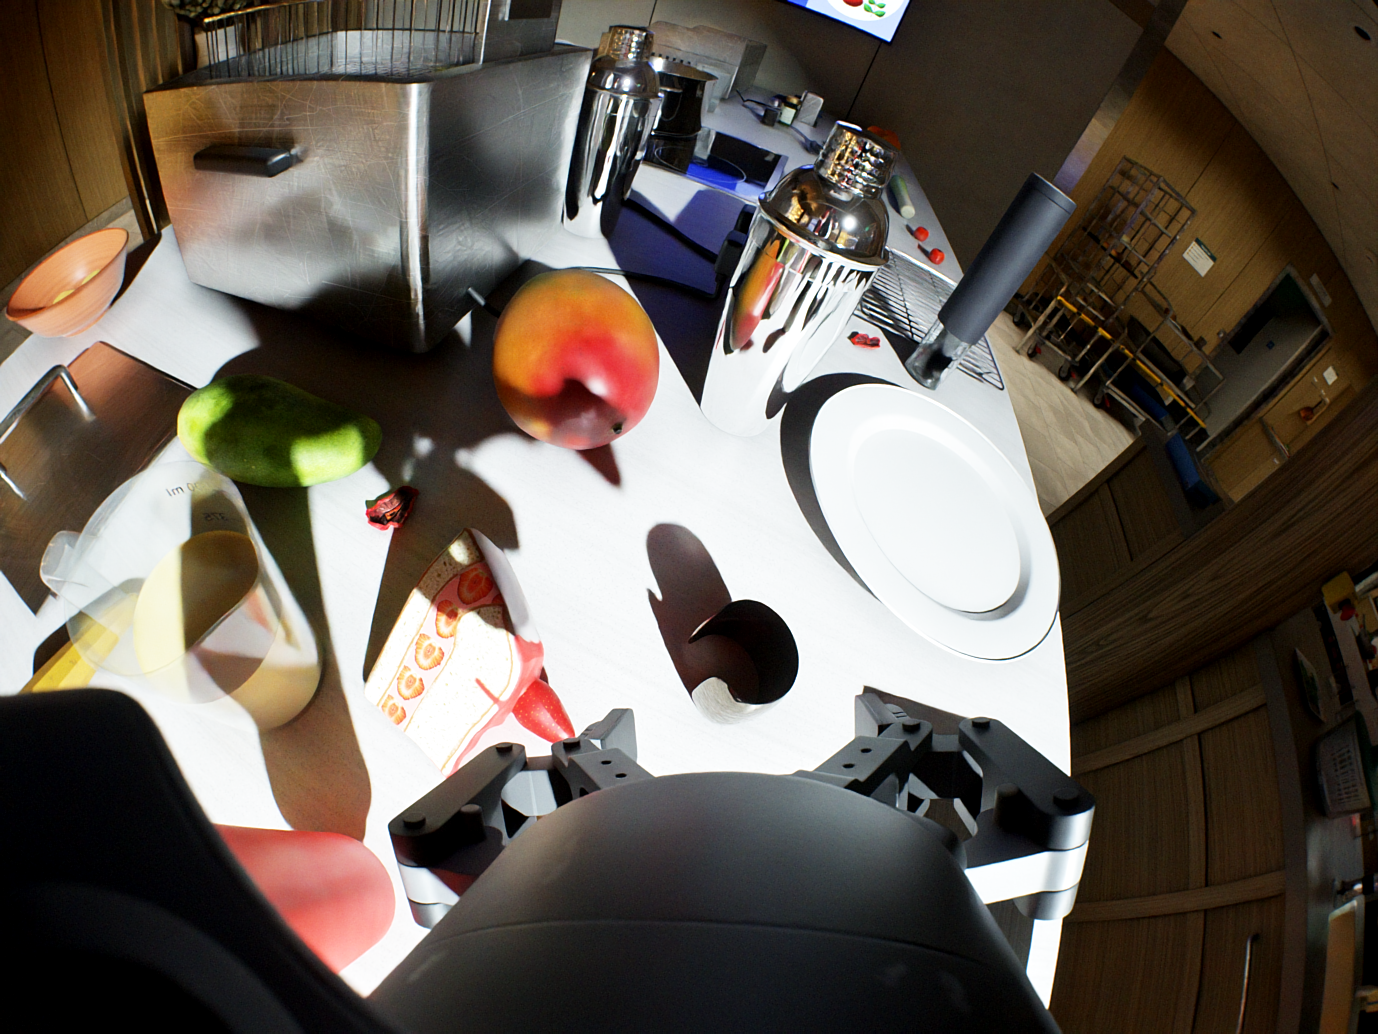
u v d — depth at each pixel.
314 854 0.115
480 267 0.370
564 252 0.499
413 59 0.346
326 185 0.246
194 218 0.278
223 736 0.198
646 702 0.276
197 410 0.231
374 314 0.327
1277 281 1.975
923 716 0.311
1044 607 0.370
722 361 0.357
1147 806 0.791
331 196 0.253
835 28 1.360
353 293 0.315
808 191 0.248
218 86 0.184
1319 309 1.832
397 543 0.288
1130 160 2.012
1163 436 1.161
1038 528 0.426
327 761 0.212
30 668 0.158
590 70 0.374
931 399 0.524
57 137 0.986
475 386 0.368
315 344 0.354
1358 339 1.679
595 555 0.318
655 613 0.307
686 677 0.290
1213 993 0.344
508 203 0.358
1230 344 3.146
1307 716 0.524
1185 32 1.033
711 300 0.510
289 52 0.285
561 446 0.325
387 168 0.233
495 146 0.294
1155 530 1.095
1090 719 1.110
